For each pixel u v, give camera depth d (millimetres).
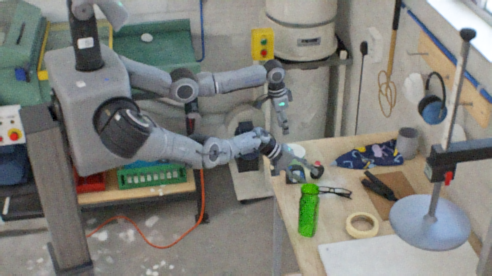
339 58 3363
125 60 1908
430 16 2208
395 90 2506
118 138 1495
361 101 3076
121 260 3180
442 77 2080
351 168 2318
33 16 3020
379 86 2680
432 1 2183
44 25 3083
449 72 2073
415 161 2352
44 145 1637
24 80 2758
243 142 1974
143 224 3400
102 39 3230
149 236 3323
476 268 1853
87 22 1566
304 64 3044
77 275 1908
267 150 2085
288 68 3041
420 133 2409
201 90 2021
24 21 2930
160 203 3295
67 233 1820
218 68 3684
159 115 3792
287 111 3277
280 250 2679
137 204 3271
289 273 2806
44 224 3402
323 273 1895
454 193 2171
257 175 3624
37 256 3203
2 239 3306
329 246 1964
